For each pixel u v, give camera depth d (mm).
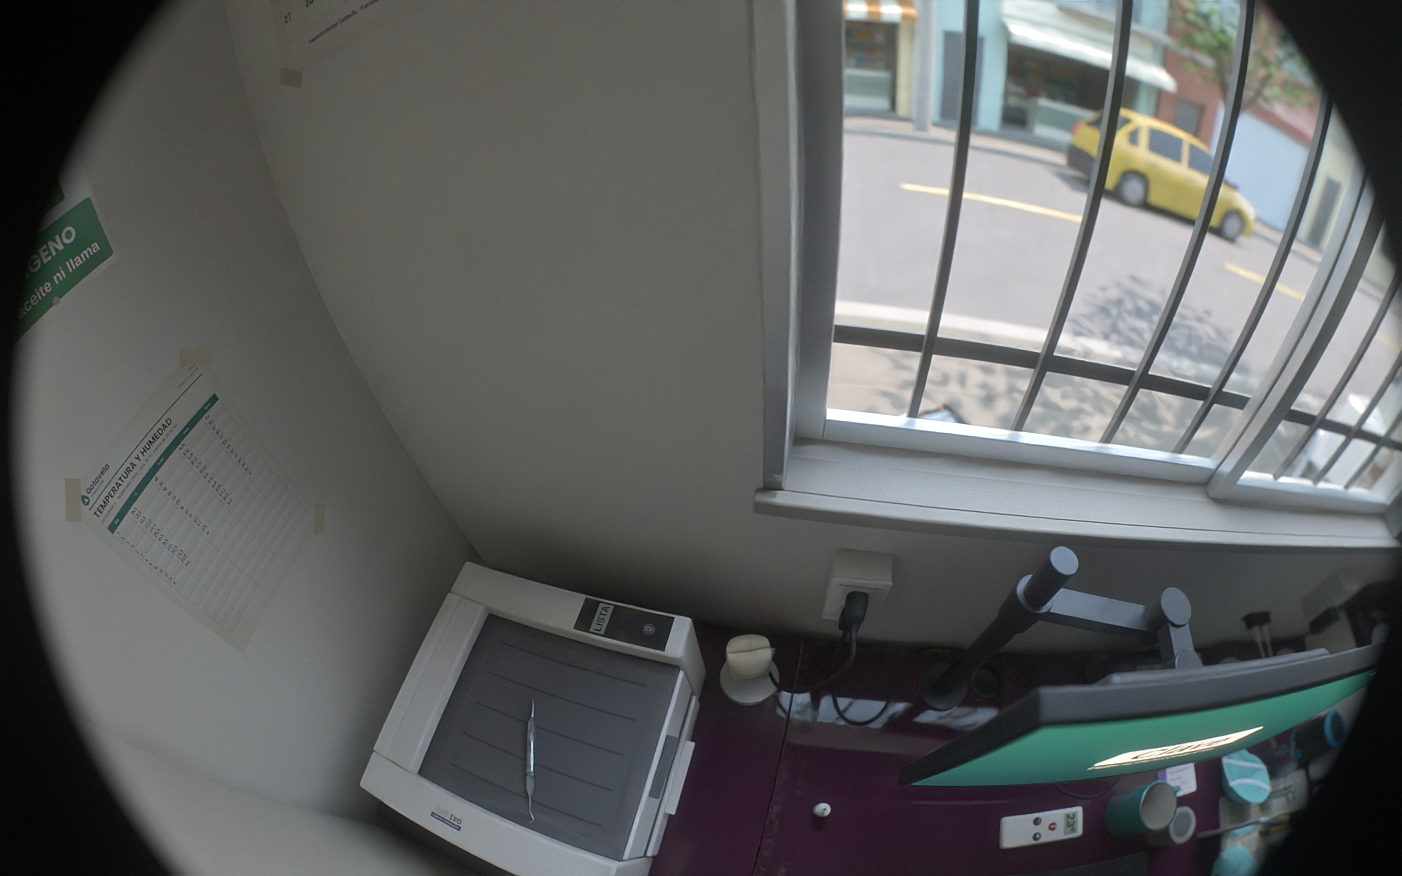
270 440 420
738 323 386
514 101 283
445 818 373
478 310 434
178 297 277
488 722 489
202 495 328
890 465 528
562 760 459
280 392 429
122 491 230
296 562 460
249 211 336
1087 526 436
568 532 695
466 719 489
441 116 296
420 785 398
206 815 188
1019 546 496
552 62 259
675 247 350
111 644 194
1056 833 424
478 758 454
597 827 402
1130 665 532
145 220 216
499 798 420
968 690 635
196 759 257
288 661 428
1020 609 418
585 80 267
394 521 642
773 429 458
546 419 524
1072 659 632
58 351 152
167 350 274
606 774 448
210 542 336
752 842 512
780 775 583
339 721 497
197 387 316
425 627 708
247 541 387
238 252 337
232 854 166
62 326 152
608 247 361
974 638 676
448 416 568
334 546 525
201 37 189
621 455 537
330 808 436
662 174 310
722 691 685
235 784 297
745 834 522
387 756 420
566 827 400
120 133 154
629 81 264
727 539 607
